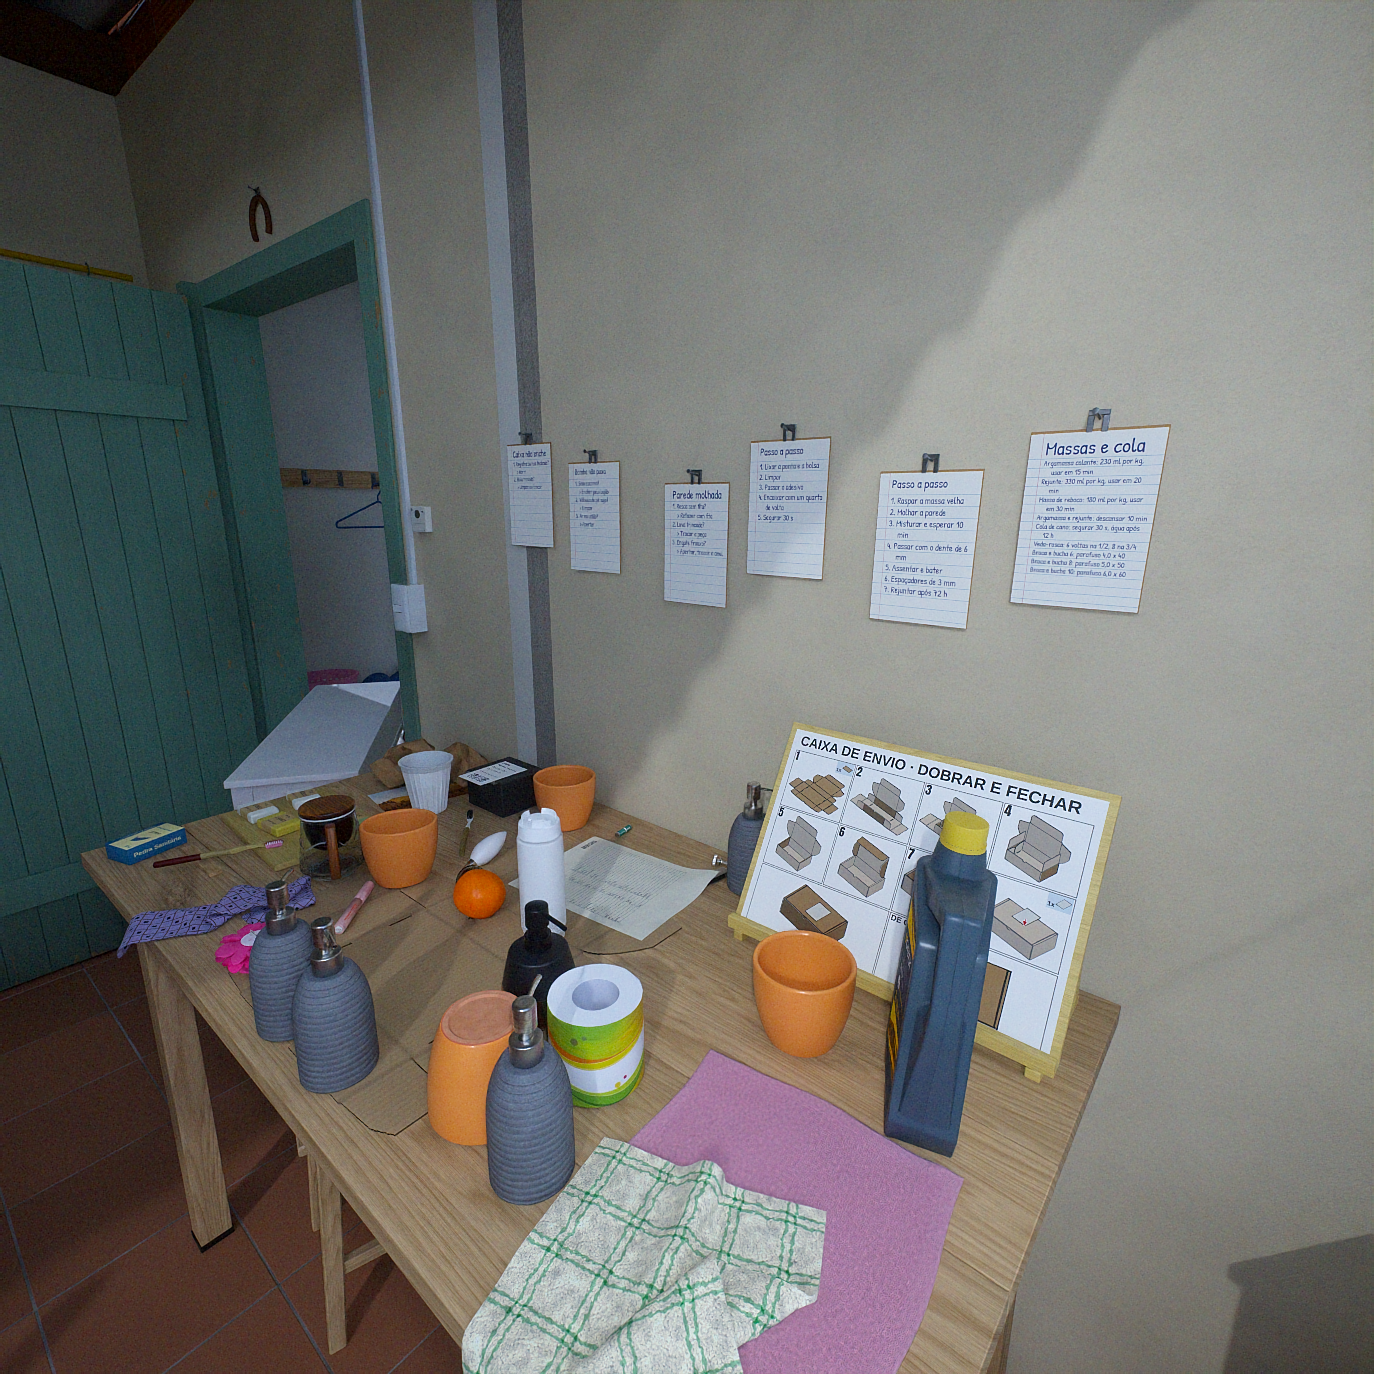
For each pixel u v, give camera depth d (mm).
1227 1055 867
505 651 1654
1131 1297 1000
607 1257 603
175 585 2382
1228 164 721
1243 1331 917
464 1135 709
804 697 1153
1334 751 752
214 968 984
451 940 1040
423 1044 843
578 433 1369
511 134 1334
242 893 1139
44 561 2133
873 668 1066
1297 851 787
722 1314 546
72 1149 1705
